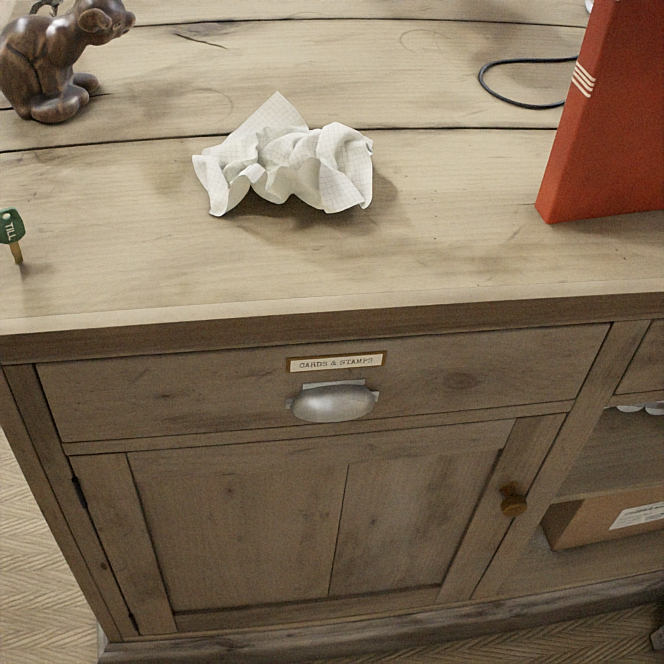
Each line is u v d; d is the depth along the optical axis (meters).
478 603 1.331
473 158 0.793
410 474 0.955
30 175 0.728
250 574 1.110
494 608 1.338
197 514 0.951
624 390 0.871
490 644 1.399
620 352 0.812
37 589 1.387
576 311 0.698
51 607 1.368
